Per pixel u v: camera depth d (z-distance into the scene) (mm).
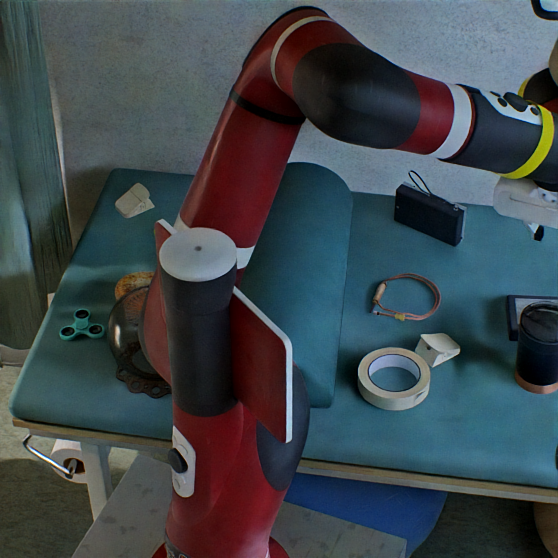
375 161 2337
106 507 1865
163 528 1836
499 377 1972
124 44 2264
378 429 1895
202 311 1362
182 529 1606
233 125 1559
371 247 2207
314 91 1398
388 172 2348
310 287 2000
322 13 1512
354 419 1911
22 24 2094
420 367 1955
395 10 2124
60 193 2405
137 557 1797
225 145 1567
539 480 1843
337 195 2201
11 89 2110
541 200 1840
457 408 1925
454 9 2102
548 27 2090
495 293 2116
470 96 1464
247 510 1560
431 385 1961
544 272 2155
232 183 1574
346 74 1381
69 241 2518
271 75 1512
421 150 1456
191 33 2225
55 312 2092
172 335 1407
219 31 2212
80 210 2543
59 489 2603
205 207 1592
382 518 2169
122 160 2440
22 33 2103
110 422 1929
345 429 1896
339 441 1881
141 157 2427
